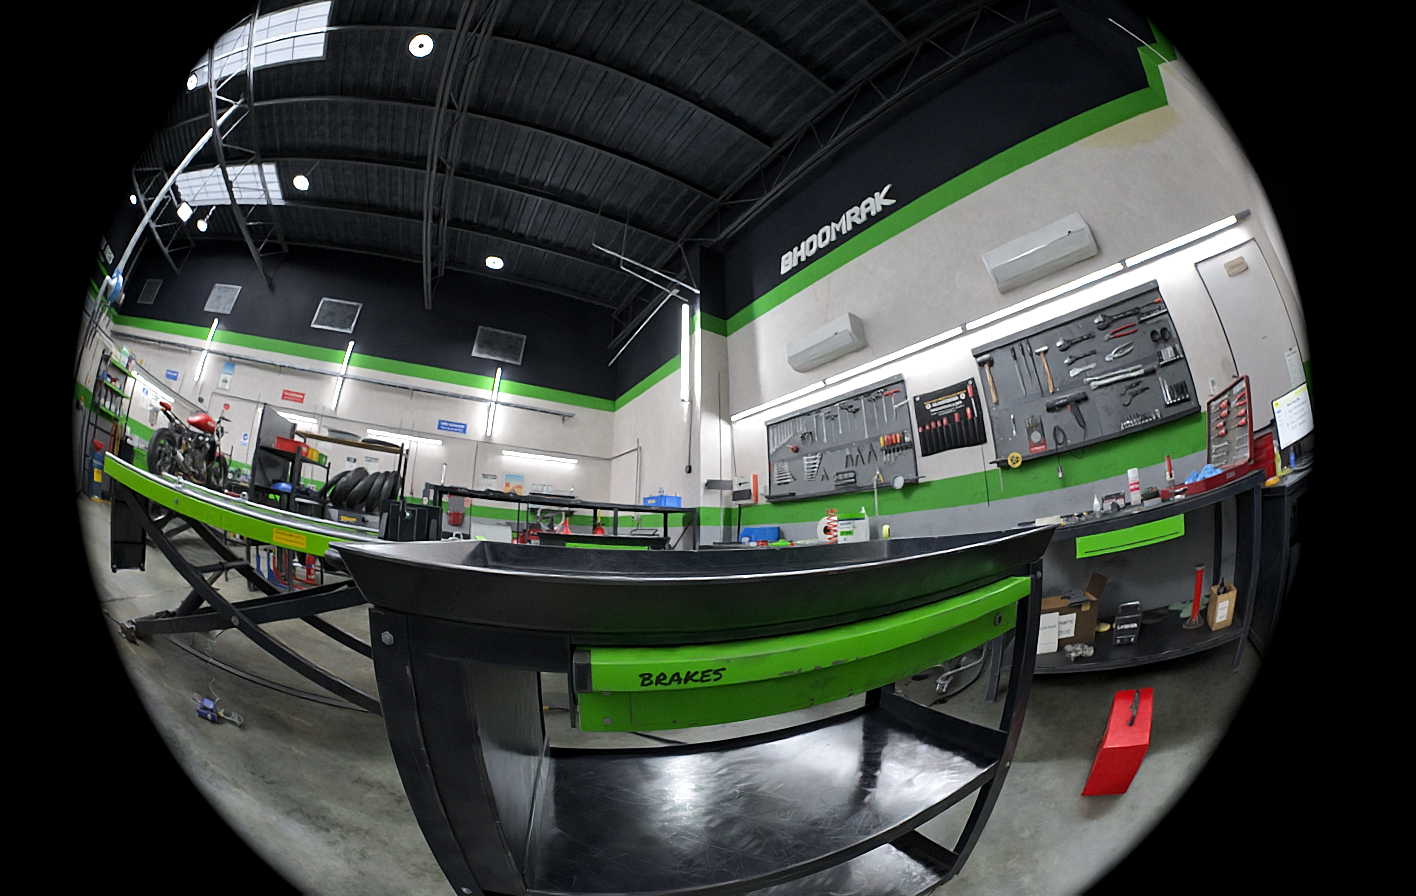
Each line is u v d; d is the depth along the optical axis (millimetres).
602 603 248
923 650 304
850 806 320
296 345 4440
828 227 3540
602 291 7854
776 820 318
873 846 222
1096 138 1038
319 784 312
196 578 422
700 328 4668
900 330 2779
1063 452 1574
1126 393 1220
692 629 267
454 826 155
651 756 519
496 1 1645
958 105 2100
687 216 5775
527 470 6690
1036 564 386
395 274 5837
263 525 690
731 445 4463
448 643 224
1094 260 1363
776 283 4197
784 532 3536
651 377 6654
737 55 2903
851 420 3080
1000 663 1111
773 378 4029
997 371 2036
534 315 7435
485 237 5799
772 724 1350
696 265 5033
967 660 1635
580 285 7600
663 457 5814
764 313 4311
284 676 748
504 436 6592
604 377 8023
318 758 424
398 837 302
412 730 184
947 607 302
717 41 2732
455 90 2847
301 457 2041
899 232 2814
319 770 372
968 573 339
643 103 3633
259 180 2474
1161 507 639
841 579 291
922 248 2614
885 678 287
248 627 544
